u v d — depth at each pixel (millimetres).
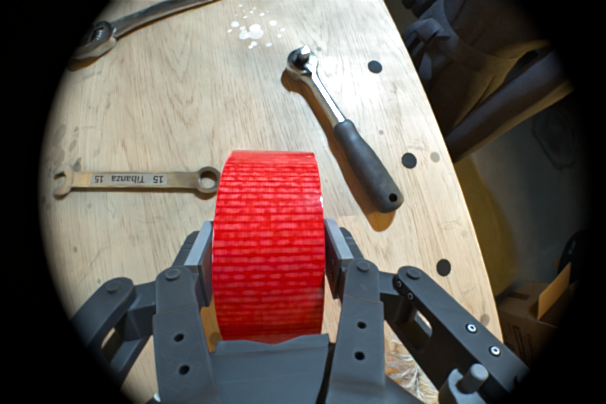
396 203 230
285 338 120
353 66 279
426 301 77
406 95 281
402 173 262
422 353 77
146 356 195
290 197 116
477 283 251
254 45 267
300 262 108
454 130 558
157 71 246
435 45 503
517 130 1420
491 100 455
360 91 273
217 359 56
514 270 1240
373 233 245
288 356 59
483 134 503
